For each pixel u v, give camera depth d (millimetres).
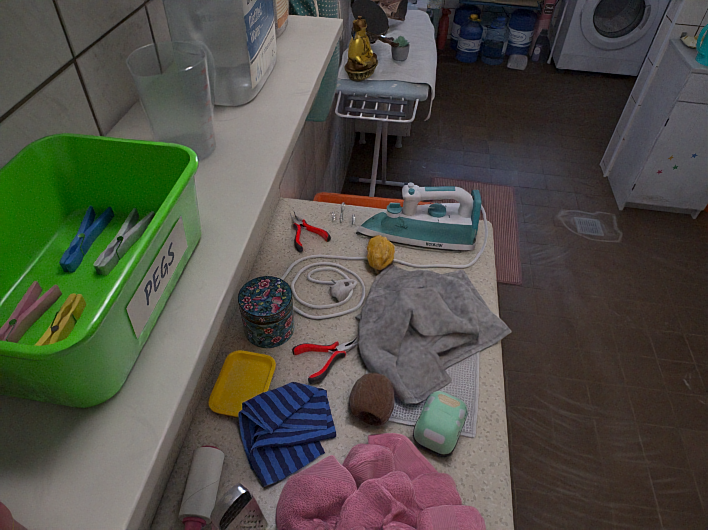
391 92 1738
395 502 723
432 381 921
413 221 1232
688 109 2245
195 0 502
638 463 1725
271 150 524
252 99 599
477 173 2906
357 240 1194
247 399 893
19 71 415
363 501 734
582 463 1722
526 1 3712
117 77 557
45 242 411
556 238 2529
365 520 721
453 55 4043
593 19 3532
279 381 924
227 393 900
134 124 555
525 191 2797
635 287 2305
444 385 918
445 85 3669
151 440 303
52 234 418
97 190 432
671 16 2319
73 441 301
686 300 2256
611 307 2218
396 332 942
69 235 422
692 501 1636
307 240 1190
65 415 313
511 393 1909
